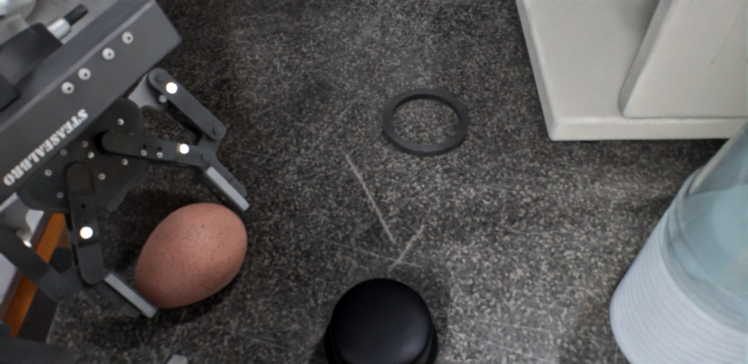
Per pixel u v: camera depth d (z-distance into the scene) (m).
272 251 0.442
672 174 0.484
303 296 0.420
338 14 0.609
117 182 0.363
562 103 0.476
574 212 0.462
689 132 0.477
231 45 0.581
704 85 0.438
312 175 0.485
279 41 0.584
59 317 0.411
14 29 0.324
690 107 0.455
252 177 0.484
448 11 0.611
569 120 0.467
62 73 0.275
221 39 0.586
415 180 0.481
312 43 0.582
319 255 0.440
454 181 0.480
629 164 0.490
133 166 0.369
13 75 0.312
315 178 0.483
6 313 0.586
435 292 0.422
